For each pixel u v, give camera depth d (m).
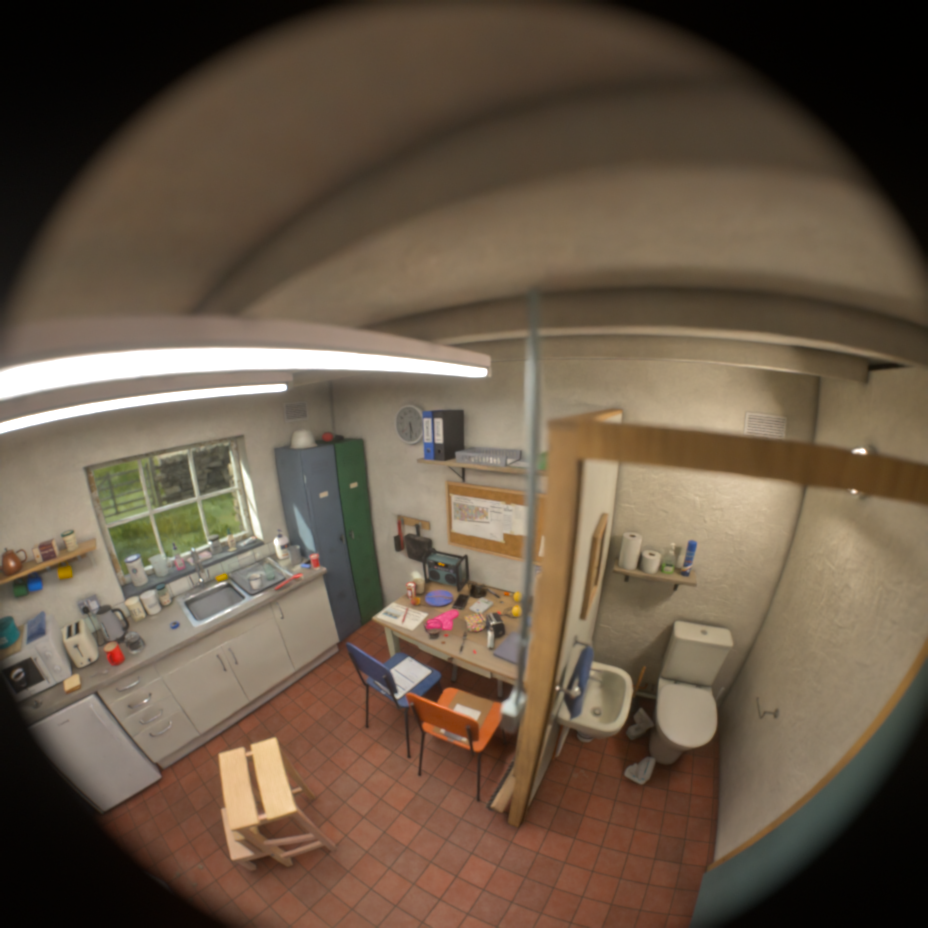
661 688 1.611
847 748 0.440
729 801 0.977
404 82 0.142
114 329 0.287
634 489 1.760
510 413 2.030
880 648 0.488
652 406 1.602
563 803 1.310
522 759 0.987
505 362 1.959
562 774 1.498
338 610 2.638
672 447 0.552
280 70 0.098
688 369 1.454
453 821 1.237
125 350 0.312
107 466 1.391
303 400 2.583
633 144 0.152
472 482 2.298
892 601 0.494
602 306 0.701
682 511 1.644
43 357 0.198
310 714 1.883
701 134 0.124
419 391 2.333
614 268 0.553
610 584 1.963
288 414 2.466
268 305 0.446
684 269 0.495
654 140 0.143
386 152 0.236
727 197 0.160
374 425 2.642
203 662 1.474
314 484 2.326
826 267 0.301
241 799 0.797
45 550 0.875
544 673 0.831
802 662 0.936
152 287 0.394
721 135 0.117
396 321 1.009
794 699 0.887
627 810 1.196
